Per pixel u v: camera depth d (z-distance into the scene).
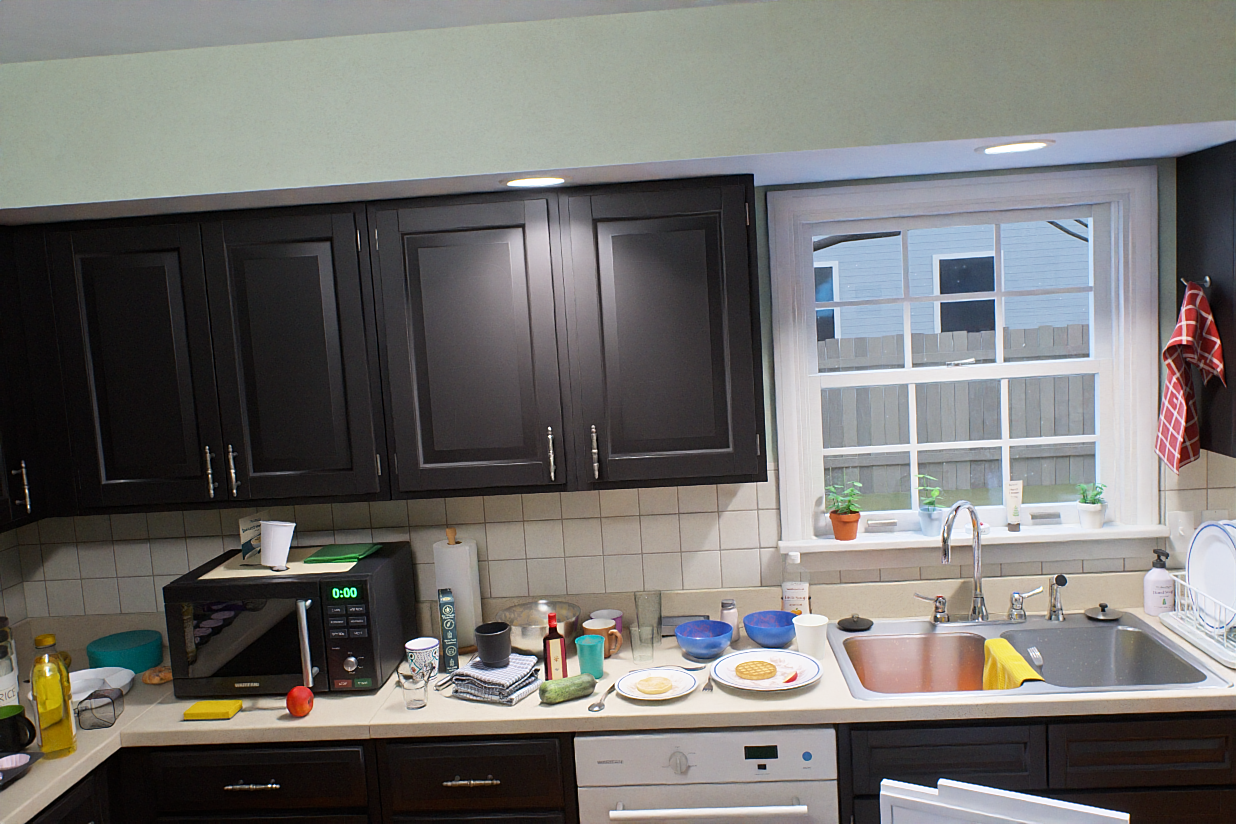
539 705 2.387
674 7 2.126
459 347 2.547
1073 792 2.286
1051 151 2.415
